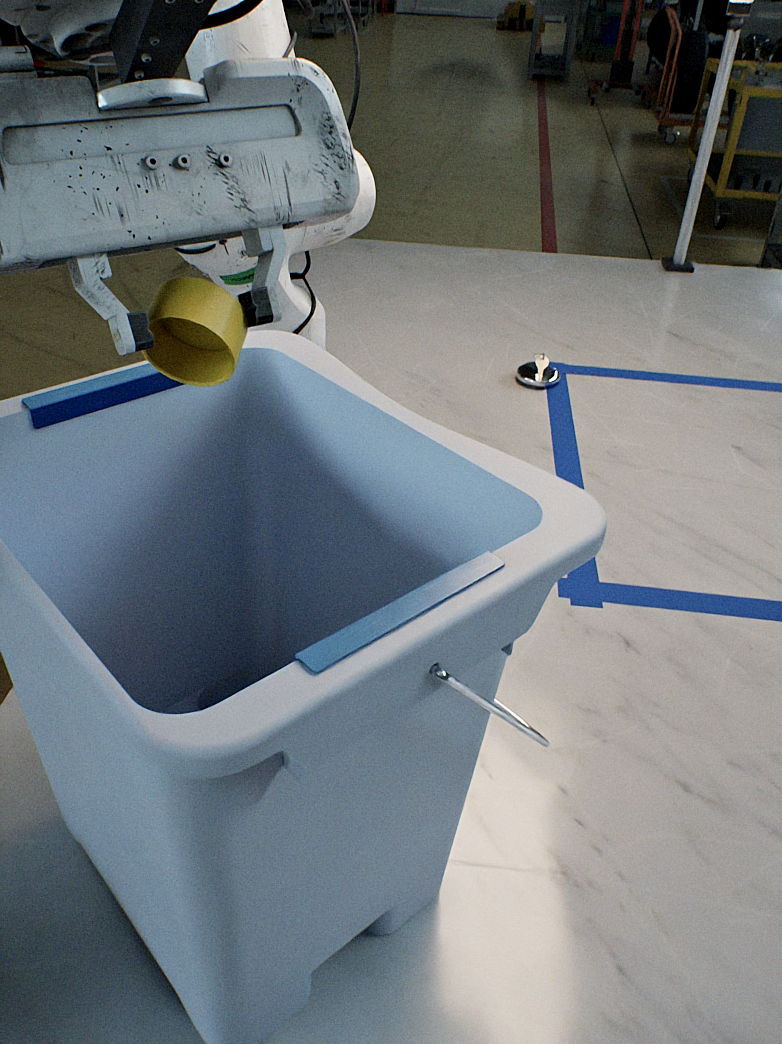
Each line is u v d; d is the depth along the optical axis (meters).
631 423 1.258
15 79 0.373
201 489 0.645
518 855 0.668
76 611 0.616
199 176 0.404
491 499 0.494
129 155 0.387
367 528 0.594
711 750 0.761
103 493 0.590
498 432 1.220
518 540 0.436
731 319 1.611
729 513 1.072
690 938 0.618
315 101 0.426
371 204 0.967
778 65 5.611
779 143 6.108
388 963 0.595
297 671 0.355
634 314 1.613
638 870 0.661
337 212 0.444
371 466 0.571
